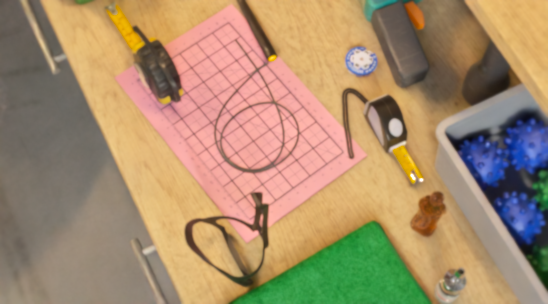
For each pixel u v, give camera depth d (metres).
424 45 1.101
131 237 1.928
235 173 1.017
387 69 1.084
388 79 1.078
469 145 0.986
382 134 1.017
